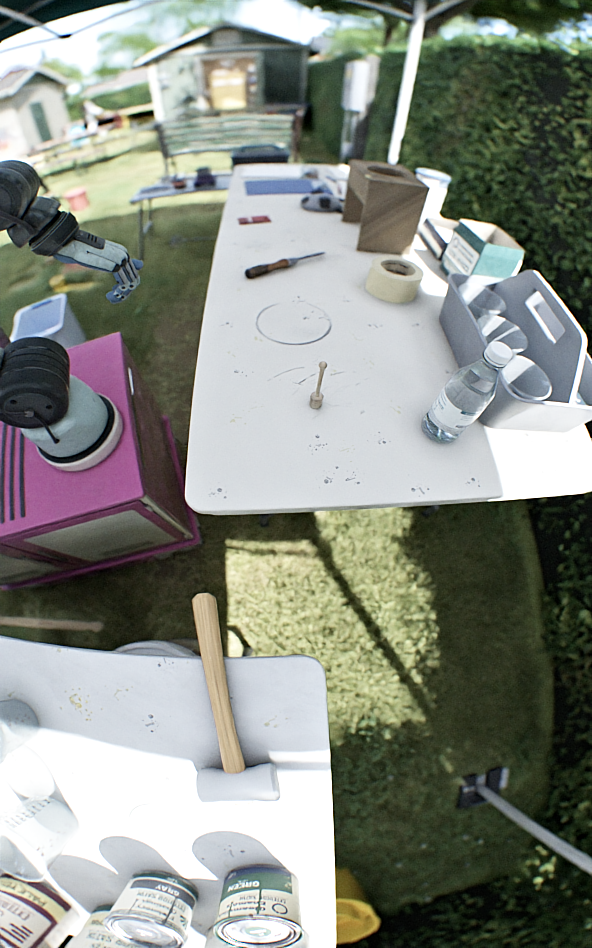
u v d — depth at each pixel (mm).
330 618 1064
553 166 646
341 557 1158
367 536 1211
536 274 454
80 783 304
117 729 351
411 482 509
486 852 616
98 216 2371
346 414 557
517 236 979
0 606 1045
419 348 628
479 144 890
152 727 356
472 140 934
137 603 1102
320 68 2775
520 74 445
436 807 768
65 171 3741
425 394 579
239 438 535
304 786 325
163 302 1749
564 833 494
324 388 579
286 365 599
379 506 507
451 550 1168
